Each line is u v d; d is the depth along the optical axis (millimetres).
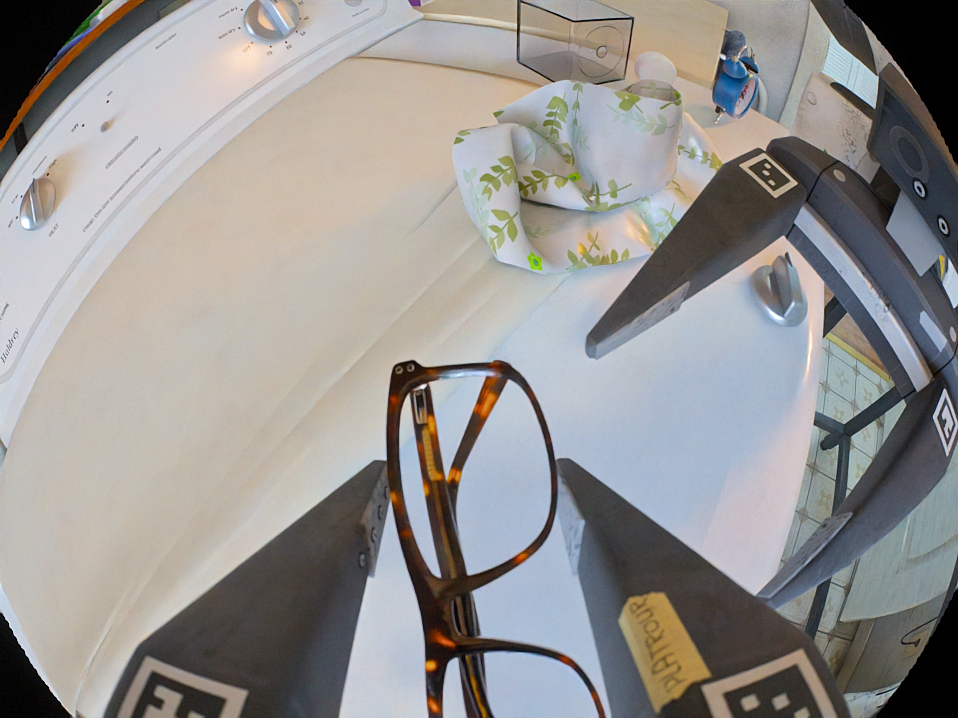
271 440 190
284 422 194
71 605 146
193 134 310
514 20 445
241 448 191
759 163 124
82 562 162
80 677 114
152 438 200
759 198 120
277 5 298
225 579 63
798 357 224
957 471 534
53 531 168
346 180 277
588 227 230
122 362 221
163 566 160
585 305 241
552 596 178
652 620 55
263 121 327
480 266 229
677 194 243
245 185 283
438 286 227
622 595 64
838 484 922
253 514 170
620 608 63
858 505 87
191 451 196
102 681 119
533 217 242
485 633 172
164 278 248
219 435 198
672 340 230
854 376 1194
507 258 200
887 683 408
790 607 899
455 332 207
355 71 354
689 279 120
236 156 303
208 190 286
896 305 105
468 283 223
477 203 208
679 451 204
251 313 233
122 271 257
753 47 652
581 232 227
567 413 215
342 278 240
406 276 235
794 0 436
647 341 231
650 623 55
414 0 482
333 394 198
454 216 257
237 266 249
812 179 118
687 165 262
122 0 136
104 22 139
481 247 239
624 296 122
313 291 237
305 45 364
